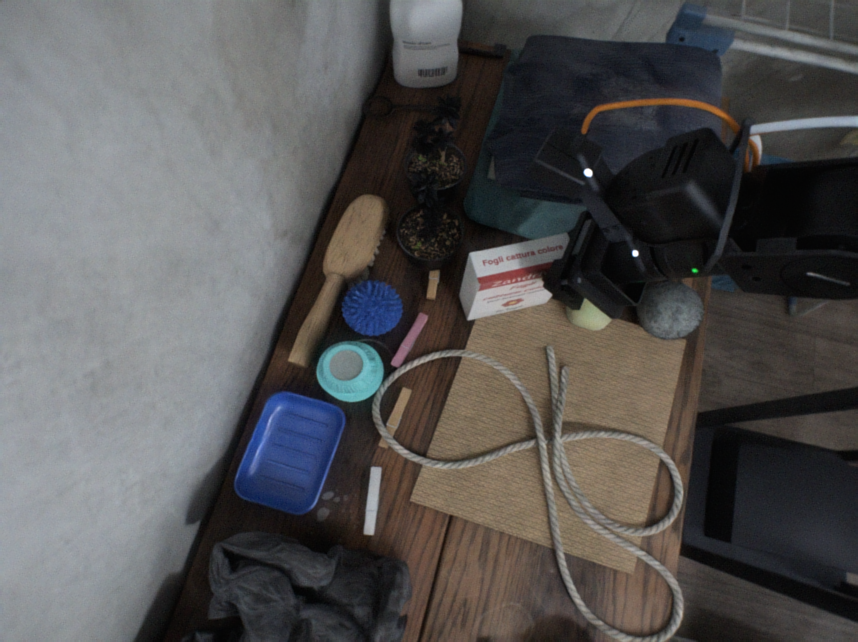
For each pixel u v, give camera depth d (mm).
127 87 266
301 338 539
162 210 324
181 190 339
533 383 567
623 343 583
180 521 479
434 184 469
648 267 391
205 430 479
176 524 472
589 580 508
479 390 563
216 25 326
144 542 421
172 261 351
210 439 496
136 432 365
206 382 454
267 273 523
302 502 518
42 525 294
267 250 507
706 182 299
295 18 428
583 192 371
